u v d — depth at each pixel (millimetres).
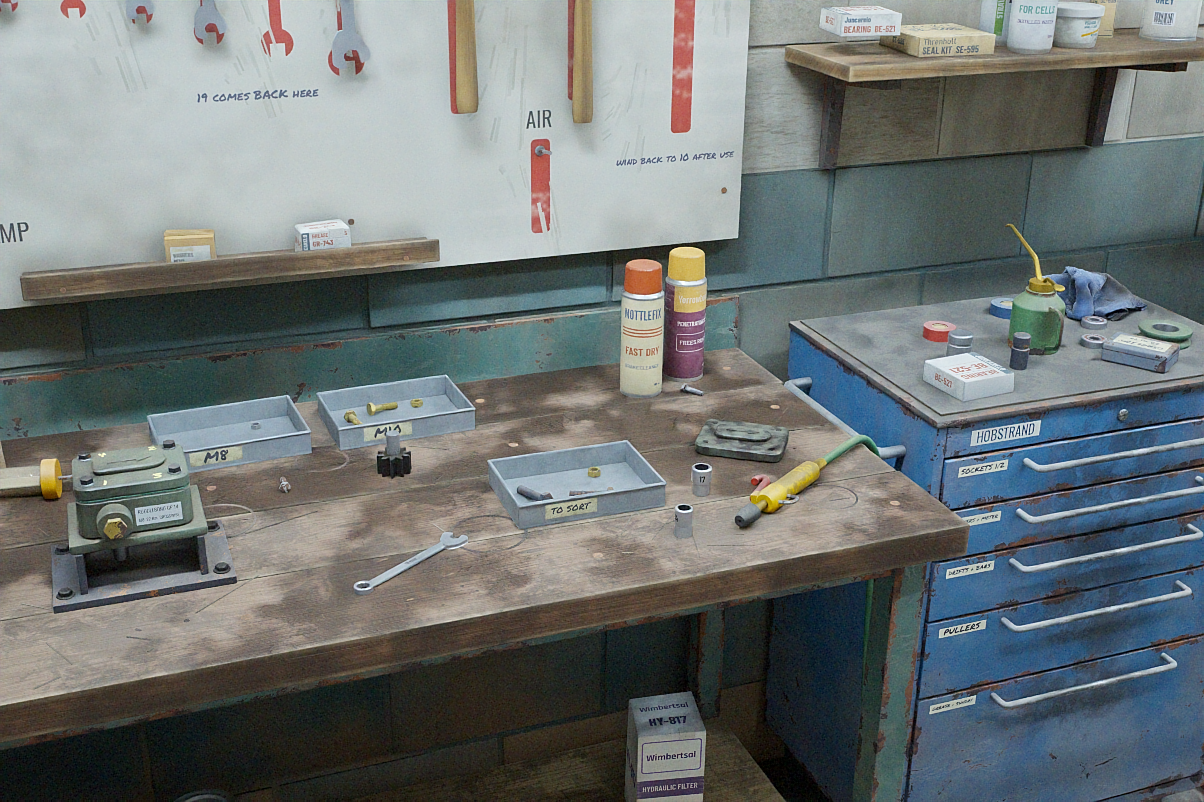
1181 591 2264
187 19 1852
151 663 1476
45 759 2216
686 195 2214
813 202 2348
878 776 1958
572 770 2428
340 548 1712
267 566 1669
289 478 1888
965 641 2172
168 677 1461
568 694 2546
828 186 2352
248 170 1953
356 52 1947
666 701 2278
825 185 2344
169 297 2018
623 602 1638
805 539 1749
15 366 1976
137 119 1876
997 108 2413
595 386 2208
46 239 1890
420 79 1993
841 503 1842
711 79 2156
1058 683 2285
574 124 2102
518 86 2049
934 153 2404
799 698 2536
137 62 1850
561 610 1610
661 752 2208
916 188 2412
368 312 2137
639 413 2109
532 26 2024
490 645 1592
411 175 2040
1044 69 2162
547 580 1646
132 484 1567
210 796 2157
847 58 2102
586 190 2149
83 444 1981
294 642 1517
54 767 2227
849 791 2399
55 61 1814
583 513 1786
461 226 2097
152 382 2039
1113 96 2492
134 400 2040
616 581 1646
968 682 2208
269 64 1911
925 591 2108
